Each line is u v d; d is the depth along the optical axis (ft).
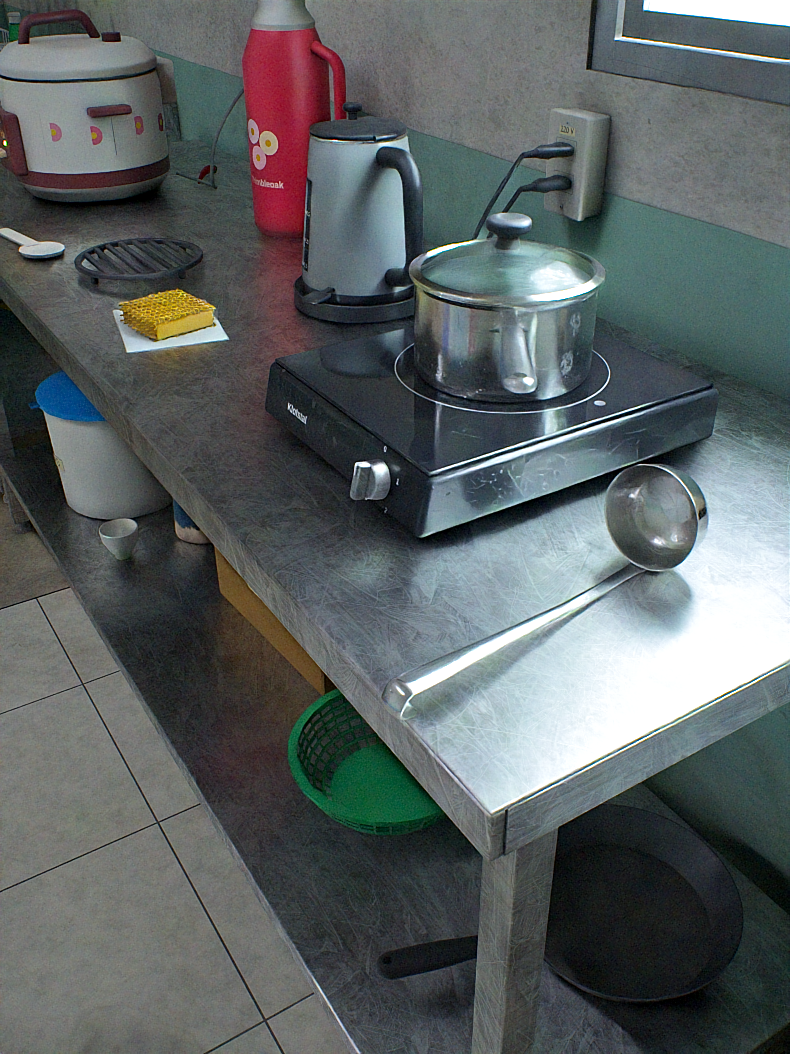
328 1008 3.773
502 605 2.476
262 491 2.957
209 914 4.859
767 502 2.891
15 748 5.816
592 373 3.150
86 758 5.745
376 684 2.230
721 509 2.859
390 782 4.681
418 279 2.939
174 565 6.236
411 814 4.175
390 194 3.951
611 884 4.189
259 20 4.697
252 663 5.434
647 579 2.568
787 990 3.798
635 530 2.676
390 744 2.246
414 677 2.115
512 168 3.796
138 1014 4.425
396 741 2.211
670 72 3.552
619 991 3.779
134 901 4.923
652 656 2.307
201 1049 4.289
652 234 3.799
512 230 2.903
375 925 4.046
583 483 2.989
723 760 4.316
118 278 4.482
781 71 3.181
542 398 2.978
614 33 3.720
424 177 4.977
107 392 3.559
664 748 2.164
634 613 2.446
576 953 3.916
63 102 5.350
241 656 5.485
